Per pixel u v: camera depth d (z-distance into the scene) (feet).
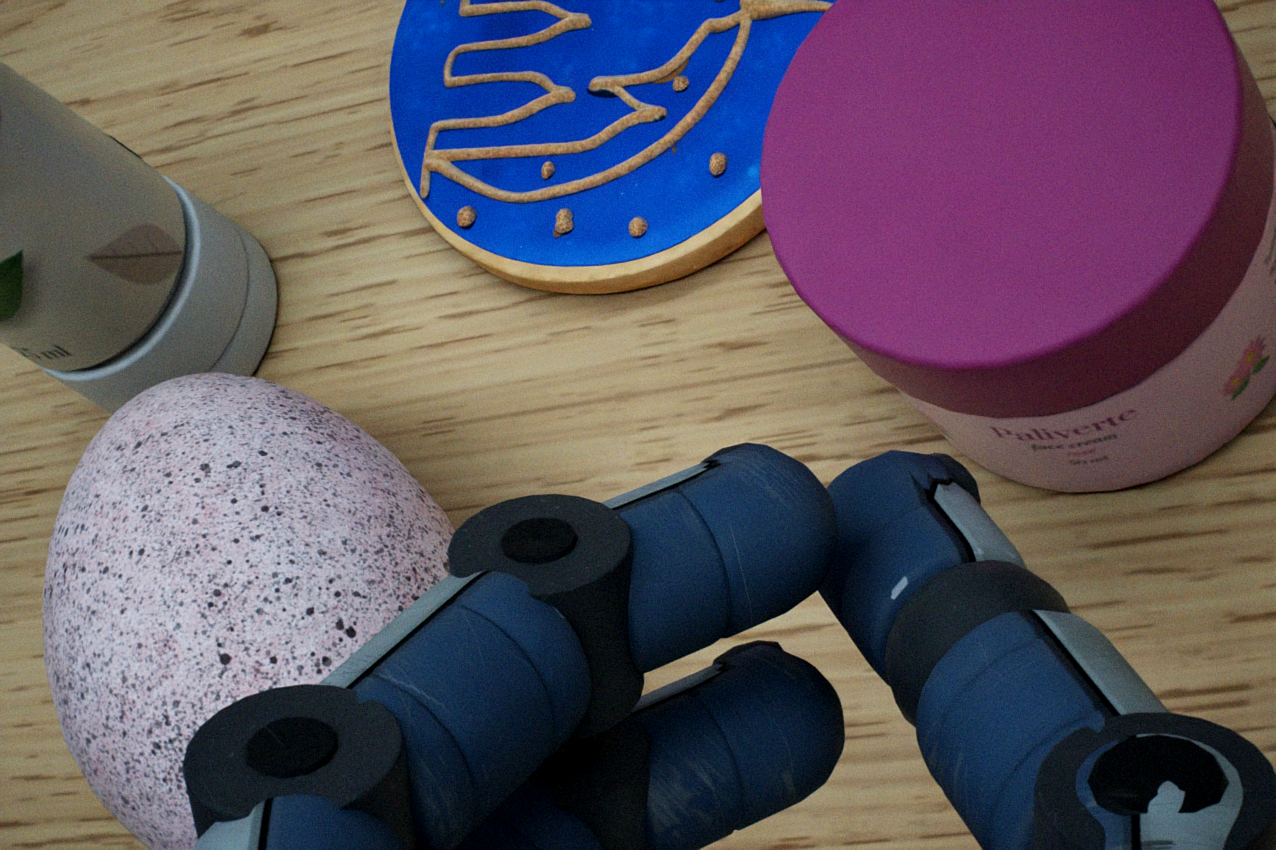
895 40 0.999
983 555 0.776
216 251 1.255
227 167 1.354
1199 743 0.676
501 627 0.697
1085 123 0.948
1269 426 1.040
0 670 1.300
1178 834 0.640
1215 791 0.653
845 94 1.001
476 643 0.687
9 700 1.290
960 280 0.948
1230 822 0.647
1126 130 0.939
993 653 0.724
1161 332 0.937
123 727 1.021
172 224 1.224
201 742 0.653
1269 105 1.092
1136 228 0.923
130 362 1.234
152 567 1.024
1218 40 0.935
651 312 1.198
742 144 1.179
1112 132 0.941
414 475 1.225
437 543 1.070
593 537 0.728
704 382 1.171
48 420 1.347
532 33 1.260
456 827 0.670
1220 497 1.039
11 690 1.292
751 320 1.172
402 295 1.268
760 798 0.784
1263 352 1.006
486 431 1.216
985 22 0.984
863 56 1.003
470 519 0.740
